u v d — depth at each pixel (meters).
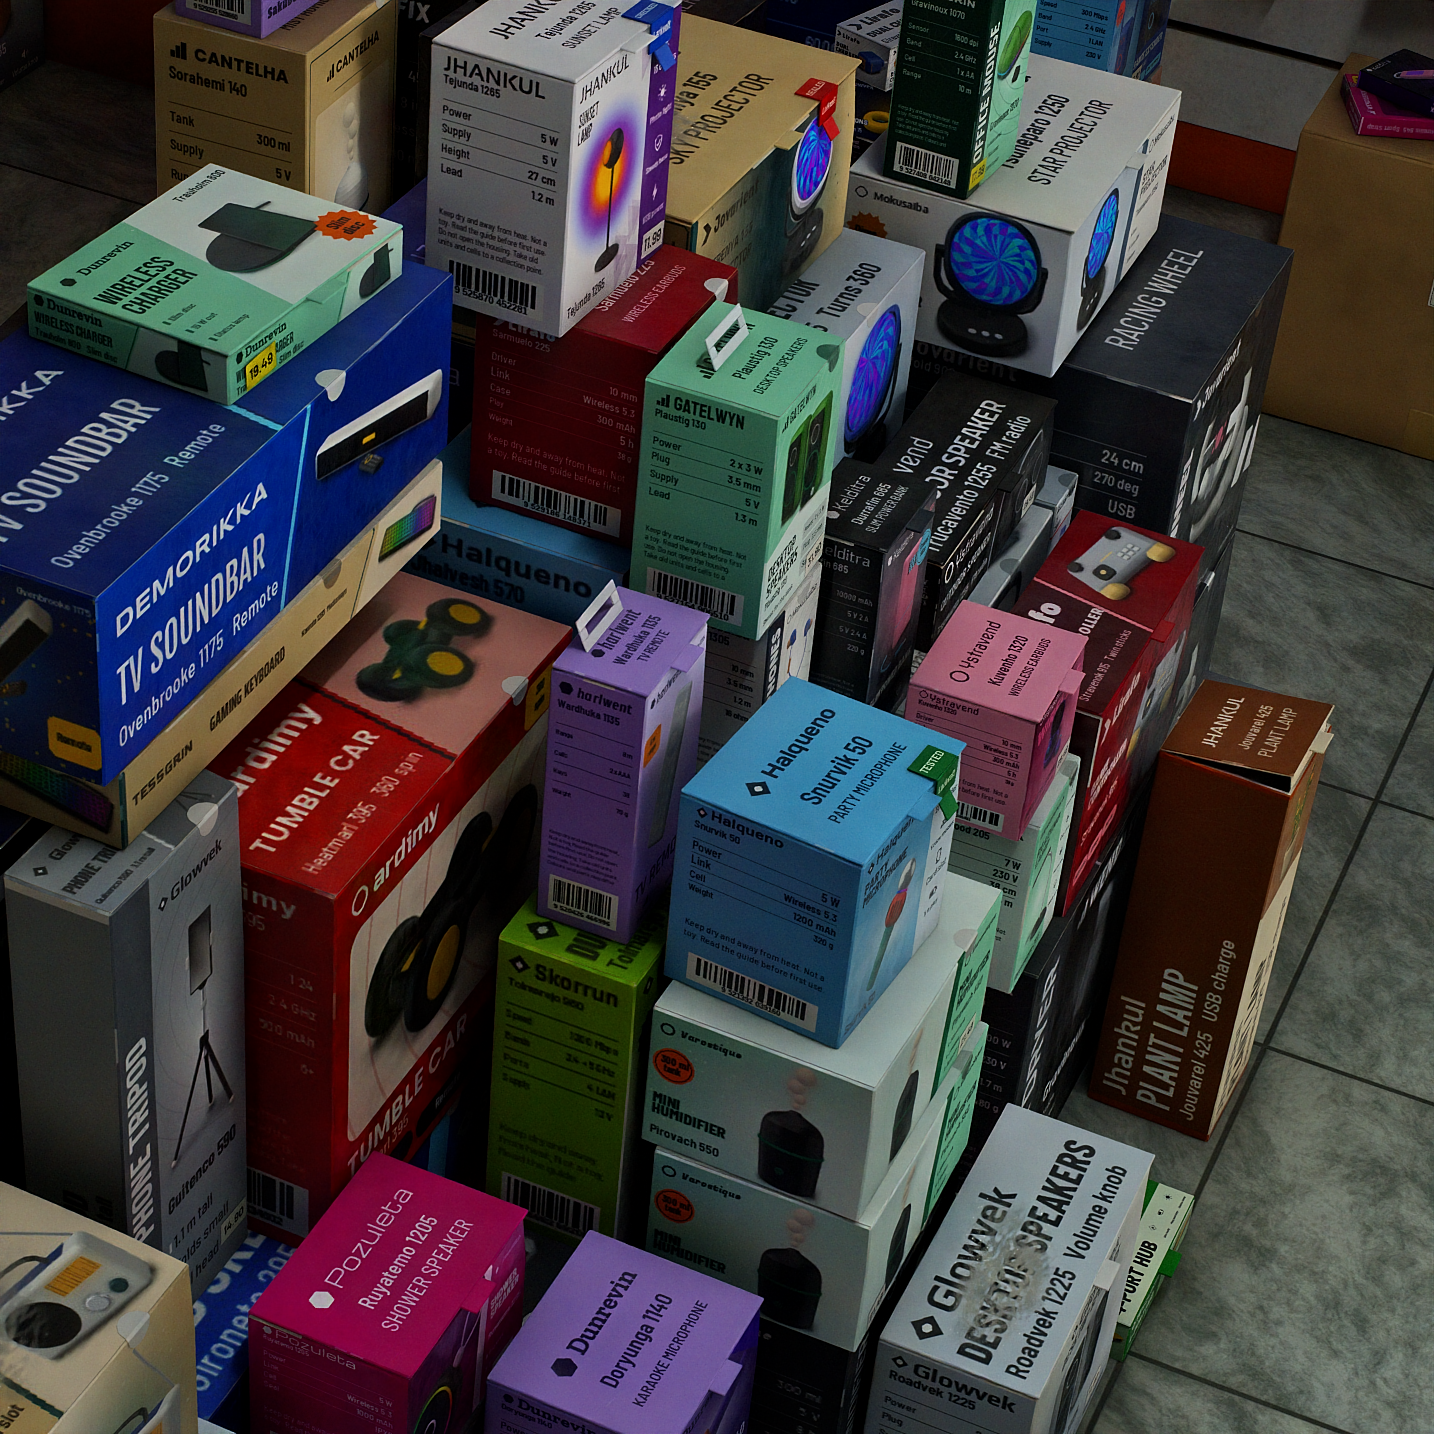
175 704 1.495
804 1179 1.719
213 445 1.495
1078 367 2.112
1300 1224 2.172
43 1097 1.544
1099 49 2.876
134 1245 1.515
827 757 1.673
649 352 1.686
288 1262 1.643
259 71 2.698
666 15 1.669
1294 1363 2.069
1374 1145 2.242
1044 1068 2.112
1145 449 2.123
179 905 1.515
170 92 2.745
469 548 1.779
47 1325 1.470
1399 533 2.899
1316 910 2.449
